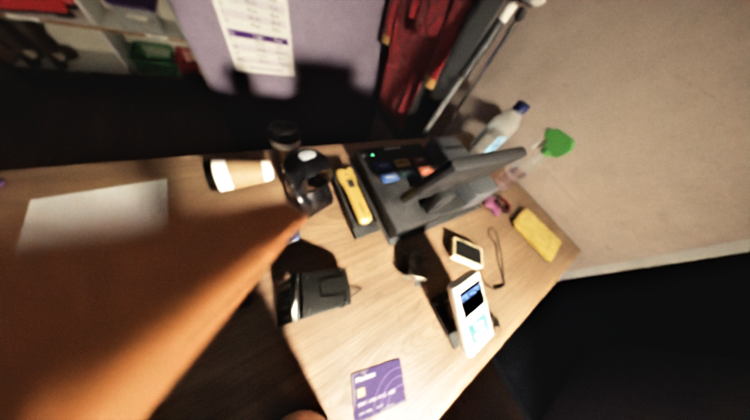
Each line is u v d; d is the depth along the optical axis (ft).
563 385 3.929
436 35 2.526
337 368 0.898
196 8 2.472
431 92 3.308
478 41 2.442
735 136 1.239
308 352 0.898
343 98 4.492
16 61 3.886
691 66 1.310
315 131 4.929
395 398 0.900
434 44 2.585
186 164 1.221
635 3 1.439
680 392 2.939
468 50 2.580
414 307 1.165
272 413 0.762
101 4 4.110
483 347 1.160
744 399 2.554
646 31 1.426
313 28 3.167
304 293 0.864
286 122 1.247
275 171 1.400
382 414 0.859
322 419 0.755
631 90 1.545
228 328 0.859
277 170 1.410
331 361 0.906
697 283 6.582
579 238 2.050
